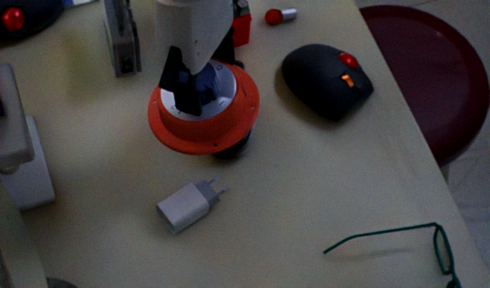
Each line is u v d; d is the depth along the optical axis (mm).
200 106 1099
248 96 1154
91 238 1174
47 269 1150
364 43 1337
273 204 1206
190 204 1171
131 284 1145
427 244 1183
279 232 1186
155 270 1155
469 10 2354
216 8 1037
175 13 996
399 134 1263
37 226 1179
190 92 1068
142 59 1311
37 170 1205
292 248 1176
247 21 1284
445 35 1679
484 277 1162
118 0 1161
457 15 2344
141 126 1257
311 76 1250
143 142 1245
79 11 1351
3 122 1099
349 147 1251
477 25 2331
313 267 1164
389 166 1238
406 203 1212
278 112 1275
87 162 1227
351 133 1262
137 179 1217
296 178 1225
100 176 1218
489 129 2177
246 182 1220
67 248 1166
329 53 1269
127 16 1226
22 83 1286
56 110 1266
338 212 1202
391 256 1174
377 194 1217
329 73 1249
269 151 1244
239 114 1131
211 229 1185
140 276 1150
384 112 1280
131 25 1230
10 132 1092
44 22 1319
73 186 1209
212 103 1118
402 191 1220
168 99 1129
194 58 1035
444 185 1226
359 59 1323
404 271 1164
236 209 1200
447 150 1577
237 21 1278
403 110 1283
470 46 1682
